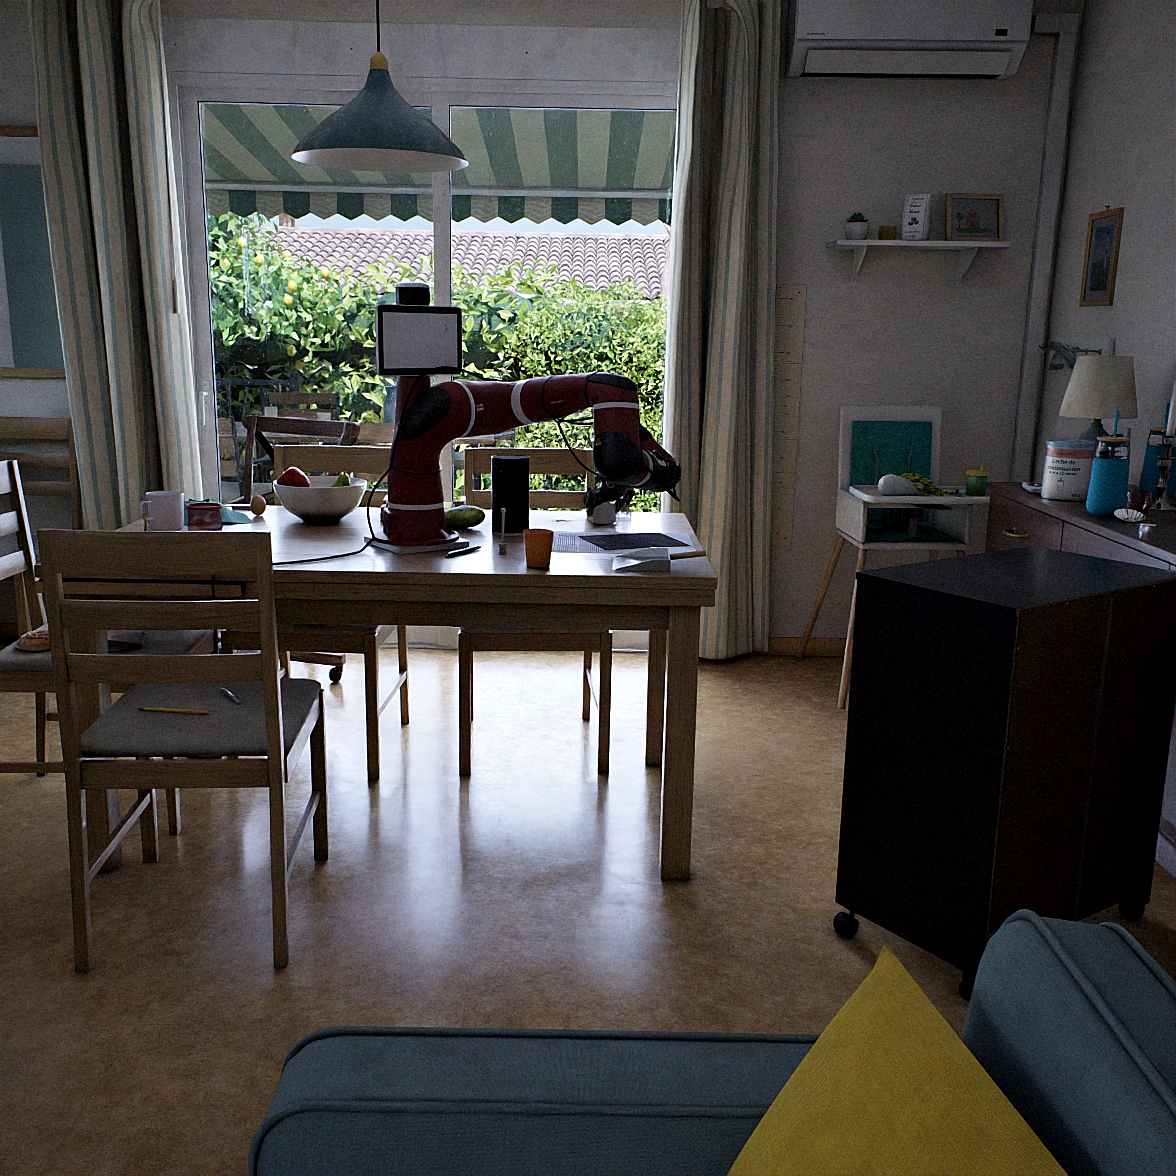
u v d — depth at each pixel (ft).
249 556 7.245
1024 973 2.885
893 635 7.834
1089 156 13.692
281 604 8.852
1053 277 14.637
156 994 7.578
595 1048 3.771
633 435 8.592
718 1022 7.369
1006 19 13.351
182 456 14.599
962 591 7.466
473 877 9.228
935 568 8.179
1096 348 13.214
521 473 9.986
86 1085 6.684
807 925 8.584
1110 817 8.092
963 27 13.370
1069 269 14.169
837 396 14.963
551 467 12.430
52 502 15.305
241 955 8.051
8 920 8.480
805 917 8.700
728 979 7.854
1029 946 2.920
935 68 13.672
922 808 7.800
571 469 12.432
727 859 9.620
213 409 15.171
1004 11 13.334
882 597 7.874
